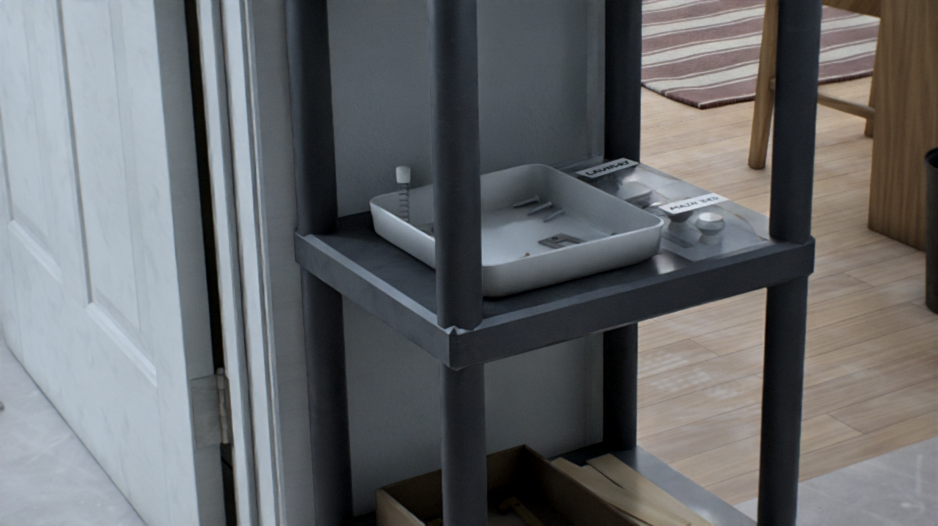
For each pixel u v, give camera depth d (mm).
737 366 2799
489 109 2007
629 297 1714
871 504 2372
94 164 2236
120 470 2410
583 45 2048
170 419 2148
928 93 3157
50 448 2583
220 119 1893
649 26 4886
